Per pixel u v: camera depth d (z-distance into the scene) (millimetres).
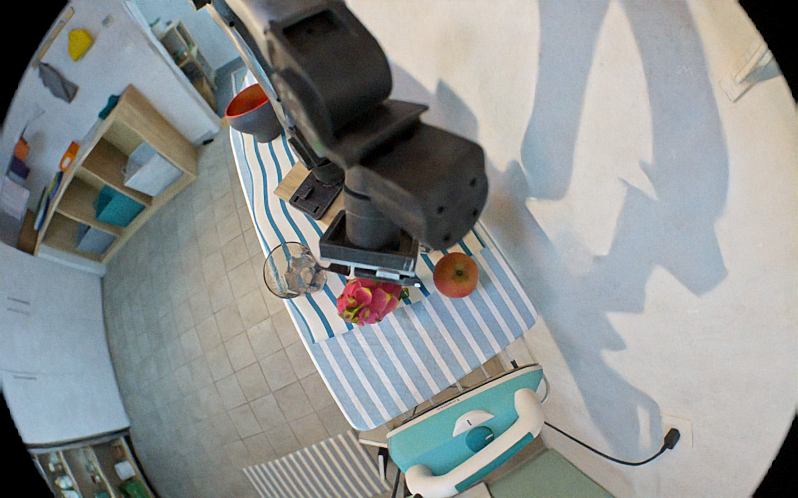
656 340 246
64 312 676
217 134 1577
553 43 200
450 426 283
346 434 1048
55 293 613
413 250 227
